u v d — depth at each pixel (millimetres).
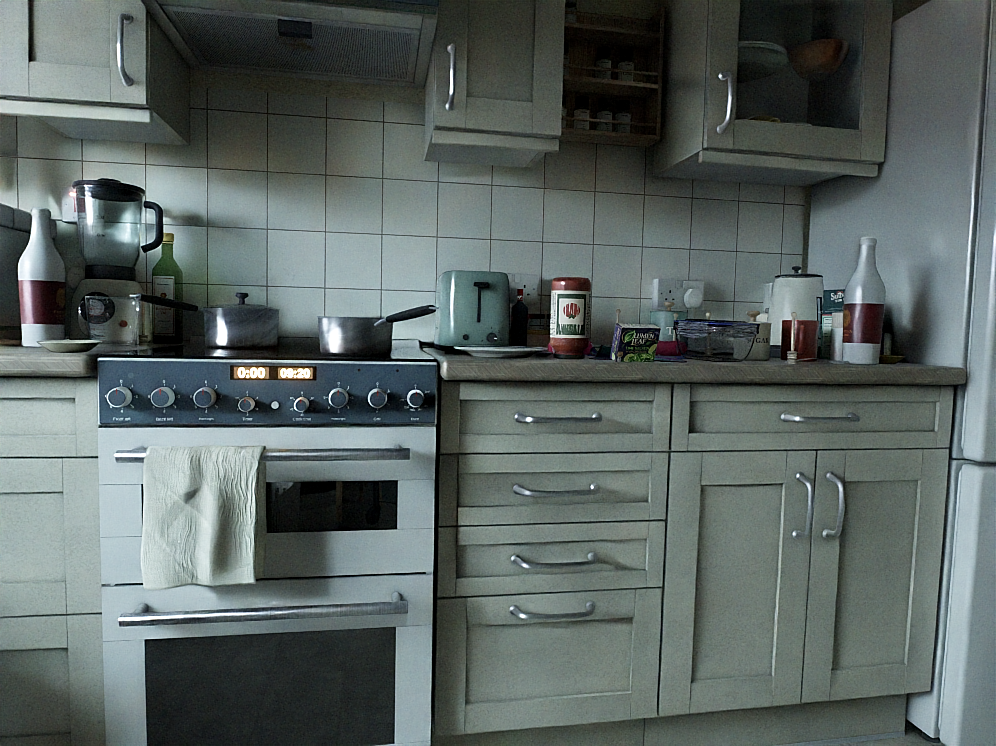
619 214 1880
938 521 1467
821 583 1425
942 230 1498
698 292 1876
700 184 1916
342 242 1753
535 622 1317
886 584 1464
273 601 1195
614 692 1364
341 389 1181
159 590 1159
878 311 1421
